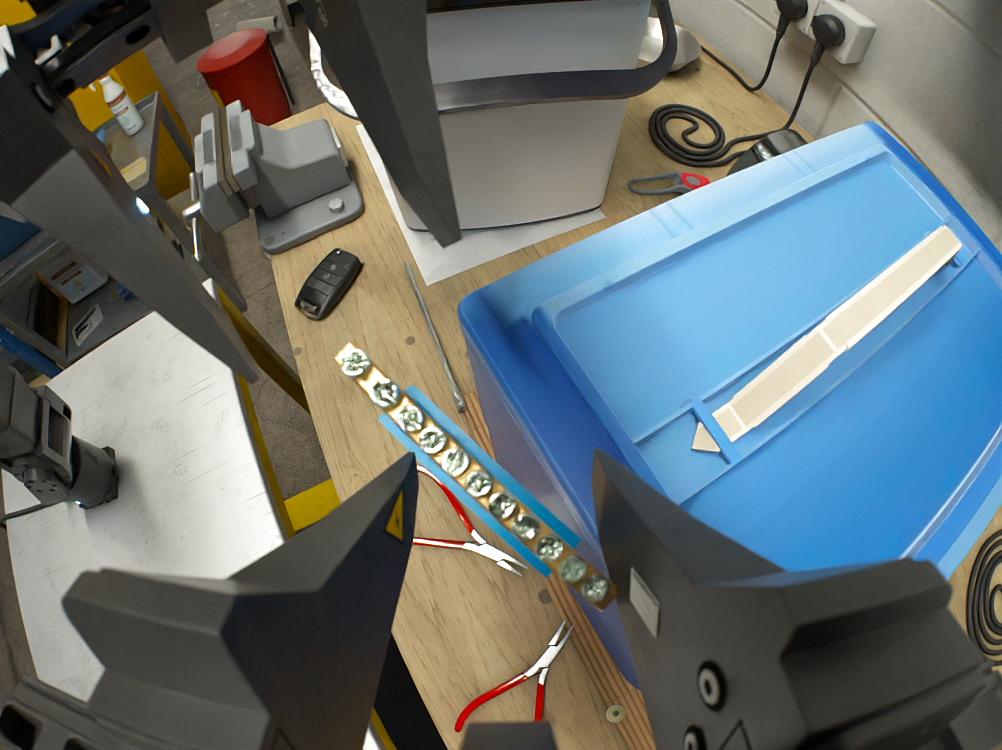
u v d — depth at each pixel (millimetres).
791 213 247
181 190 1799
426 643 386
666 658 78
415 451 122
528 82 354
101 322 1341
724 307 223
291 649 59
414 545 420
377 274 531
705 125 623
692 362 212
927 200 251
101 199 66
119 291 1336
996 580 362
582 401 203
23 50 50
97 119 1308
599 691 362
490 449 448
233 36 1591
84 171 63
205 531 389
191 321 80
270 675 53
